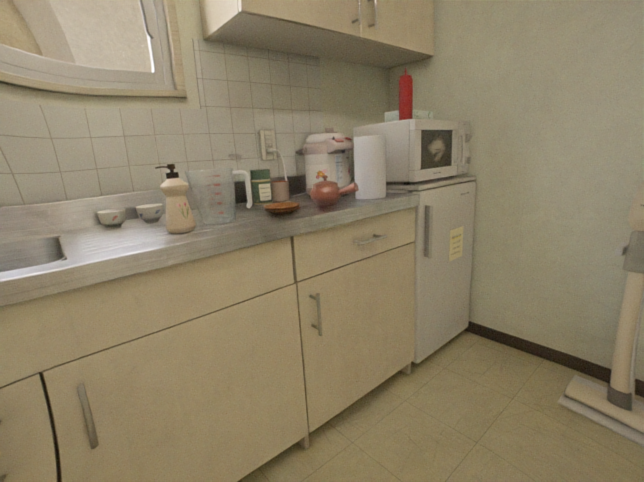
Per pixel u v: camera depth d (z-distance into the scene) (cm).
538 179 140.9
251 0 99.5
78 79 100.9
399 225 126.1
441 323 158.7
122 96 106.7
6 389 59.9
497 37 140.9
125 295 69.2
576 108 126.0
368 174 123.0
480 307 174.2
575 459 107.3
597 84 121.5
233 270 84.3
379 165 122.7
